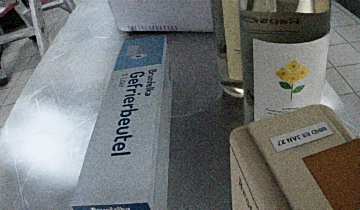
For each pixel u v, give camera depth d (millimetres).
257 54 235
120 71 390
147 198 231
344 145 120
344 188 104
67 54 634
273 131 135
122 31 671
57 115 461
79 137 409
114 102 338
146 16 593
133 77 372
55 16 2625
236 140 143
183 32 607
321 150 121
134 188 240
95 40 662
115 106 332
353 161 113
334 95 383
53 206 323
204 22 557
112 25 714
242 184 138
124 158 268
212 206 292
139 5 580
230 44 352
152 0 562
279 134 133
